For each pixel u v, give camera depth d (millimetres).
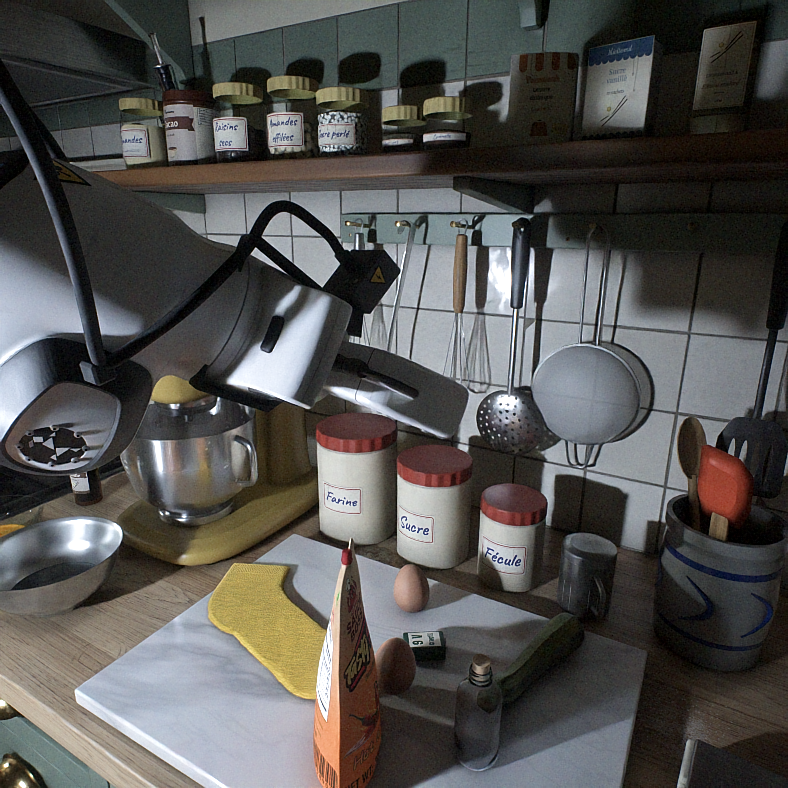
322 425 875
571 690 578
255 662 613
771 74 647
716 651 622
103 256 273
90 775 665
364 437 827
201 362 325
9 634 682
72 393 297
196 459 785
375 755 484
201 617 681
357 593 456
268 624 661
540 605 739
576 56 621
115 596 752
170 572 803
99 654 651
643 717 572
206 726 535
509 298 868
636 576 800
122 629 691
